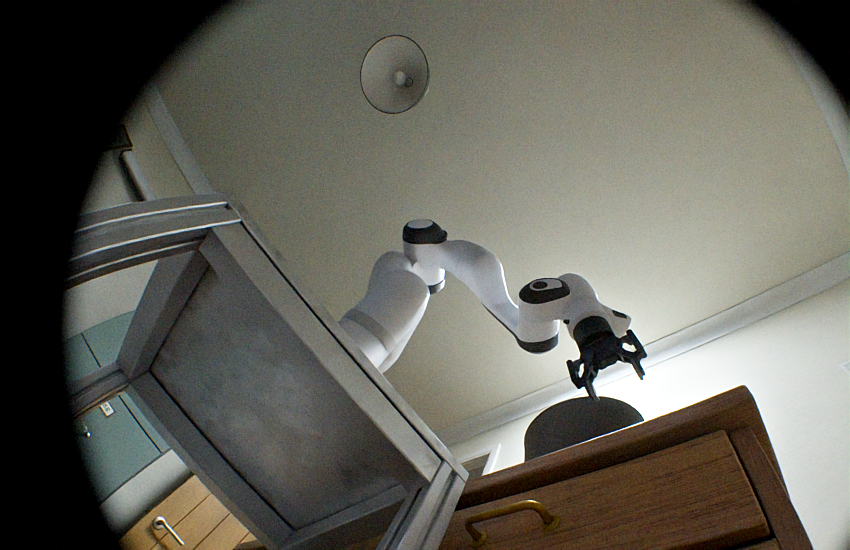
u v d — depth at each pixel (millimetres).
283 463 501
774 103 1388
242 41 1821
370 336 637
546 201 1796
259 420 478
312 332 368
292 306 364
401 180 1930
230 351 442
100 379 442
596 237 1802
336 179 2015
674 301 1823
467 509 463
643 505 319
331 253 2203
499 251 1948
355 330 622
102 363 972
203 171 2210
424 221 974
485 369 2246
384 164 1919
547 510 383
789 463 972
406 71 1576
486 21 1547
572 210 1782
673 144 1564
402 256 957
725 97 1436
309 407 442
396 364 2397
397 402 407
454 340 2222
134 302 1647
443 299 2135
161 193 1983
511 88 1638
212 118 2051
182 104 2061
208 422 515
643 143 1594
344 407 373
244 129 2030
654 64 1459
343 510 499
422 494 375
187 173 2175
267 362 431
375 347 640
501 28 1545
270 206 2184
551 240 1861
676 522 284
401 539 321
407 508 372
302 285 387
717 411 353
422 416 2511
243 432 499
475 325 2148
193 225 313
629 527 306
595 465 411
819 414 1040
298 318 363
